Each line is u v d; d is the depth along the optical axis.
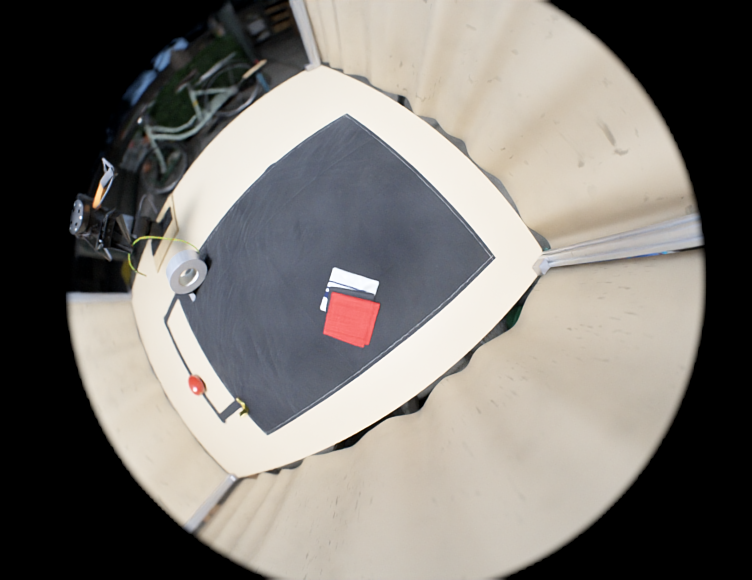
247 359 0.363
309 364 0.362
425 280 0.367
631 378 0.064
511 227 0.371
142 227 0.256
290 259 0.370
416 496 0.147
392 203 0.373
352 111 0.384
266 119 0.387
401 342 0.363
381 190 0.373
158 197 1.209
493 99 0.217
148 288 0.373
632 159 0.065
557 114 0.138
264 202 0.375
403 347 0.364
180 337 0.366
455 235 0.370
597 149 0.119
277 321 0.366
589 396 0.101
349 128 0.381
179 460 0.189
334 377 0.361
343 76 0.392
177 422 0.321
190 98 0.674
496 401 0.222
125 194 0.916
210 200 0.379
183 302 0.369
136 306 0.371
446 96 0.291
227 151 0.385
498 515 0.060
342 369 0.362
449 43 0.154
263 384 0.360
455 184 0.374
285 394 0.360
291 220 0.373
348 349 0.363
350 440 0.447
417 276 0.367
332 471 0.279
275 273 0.368
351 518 0.129
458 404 0.264
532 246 0.369
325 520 0.138
